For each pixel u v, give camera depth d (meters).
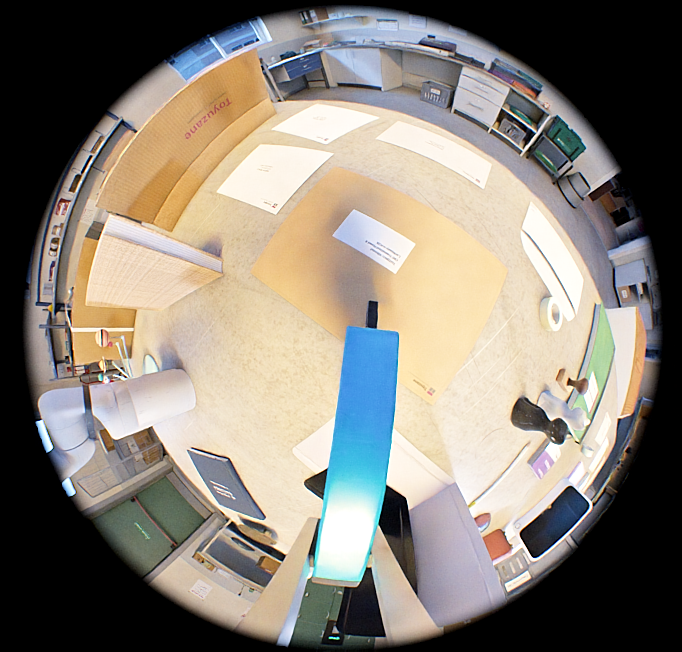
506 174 0.169
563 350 0.157
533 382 0.173
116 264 0.089
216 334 0.256
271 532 0.251
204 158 0.227
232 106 0.146
